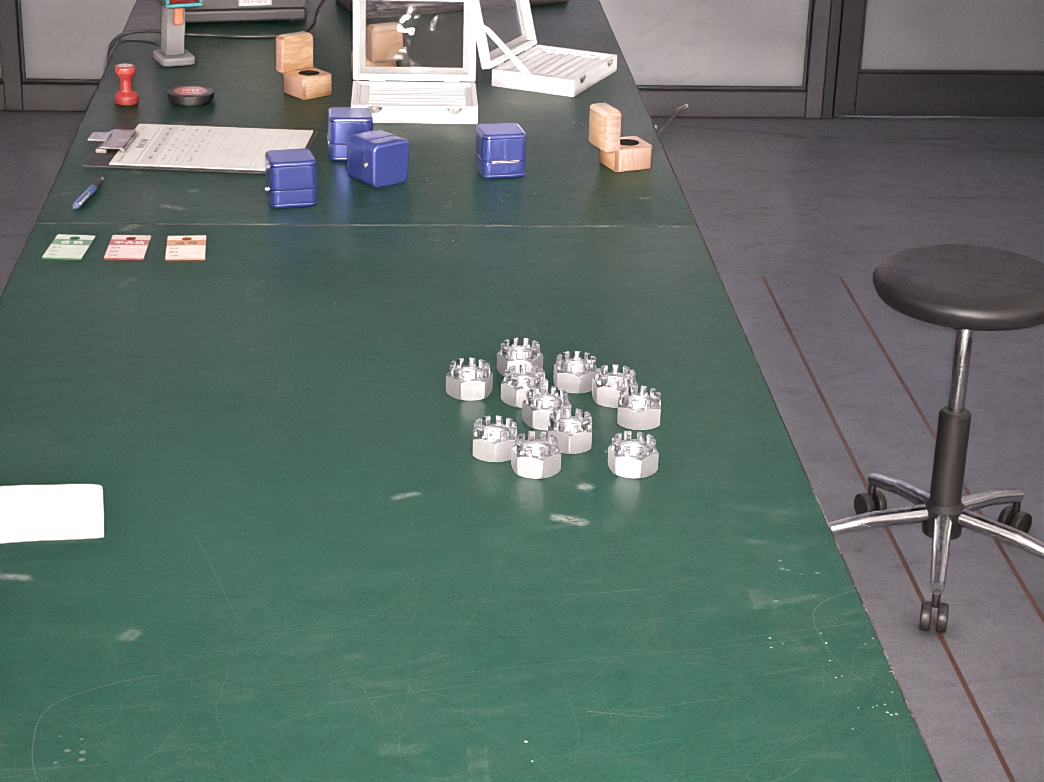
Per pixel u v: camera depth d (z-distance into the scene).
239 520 2.040
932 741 3.194
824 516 2.082
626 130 3.328
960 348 3.531
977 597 3.618
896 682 1.795
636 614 1.889
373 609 1.885
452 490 2.113
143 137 3.202
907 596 3.614
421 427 2.253
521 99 3.481
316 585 1.923
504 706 1.740
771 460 2.200
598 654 1.822
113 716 1.711
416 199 2.976
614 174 3.111
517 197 2.997
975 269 3.507
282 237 2.810
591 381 2.352
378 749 1.676
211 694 1.746
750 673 1.800
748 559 1.993
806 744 1.700
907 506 3.657
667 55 6.323
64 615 1.861
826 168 5.917
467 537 2.019
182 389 2.330
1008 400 4.417
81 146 3.167
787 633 1.865
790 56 6.348
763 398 2.351
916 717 3.256
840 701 1.762
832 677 1.798
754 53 6.337
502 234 2.846
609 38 3.887
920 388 4.465
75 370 2.372
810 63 6.326
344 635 1.841
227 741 1.681
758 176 5.831
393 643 1.830
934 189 5.761
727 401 2.340
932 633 3.499
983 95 6.401
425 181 3.055
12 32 6.138
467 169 3.114
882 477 3.820
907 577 3.678
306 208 2.926
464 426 2.259
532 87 3.526
